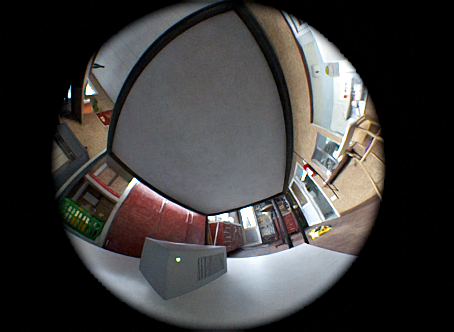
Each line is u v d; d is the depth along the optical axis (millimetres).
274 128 315
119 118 216
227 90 223
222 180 544
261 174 523
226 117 292
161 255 151
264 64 143
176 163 435
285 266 159
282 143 365
